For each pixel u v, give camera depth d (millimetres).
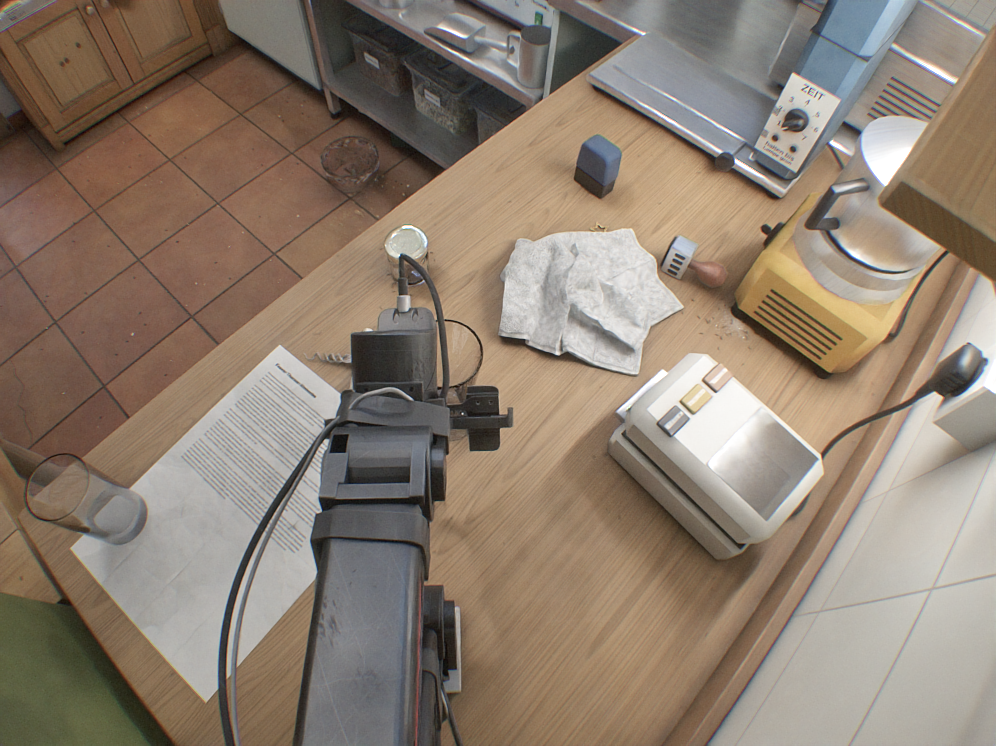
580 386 721
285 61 2137
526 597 607
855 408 720
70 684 503
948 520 413
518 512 648
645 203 861
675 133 935
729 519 545
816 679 421
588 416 703
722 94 936
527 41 1355
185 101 2246
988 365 425
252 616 586
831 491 662
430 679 386
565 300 723
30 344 1723
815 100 731
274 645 575
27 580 633
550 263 756
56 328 1753
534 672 574
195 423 681
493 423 524
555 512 649
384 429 359
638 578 619
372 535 303
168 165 2081
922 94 831
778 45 1068
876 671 359
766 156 839
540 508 651
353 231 1958
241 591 597
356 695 244
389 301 768
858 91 779
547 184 871
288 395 701
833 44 667
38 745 395
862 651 392
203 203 1999
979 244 205
